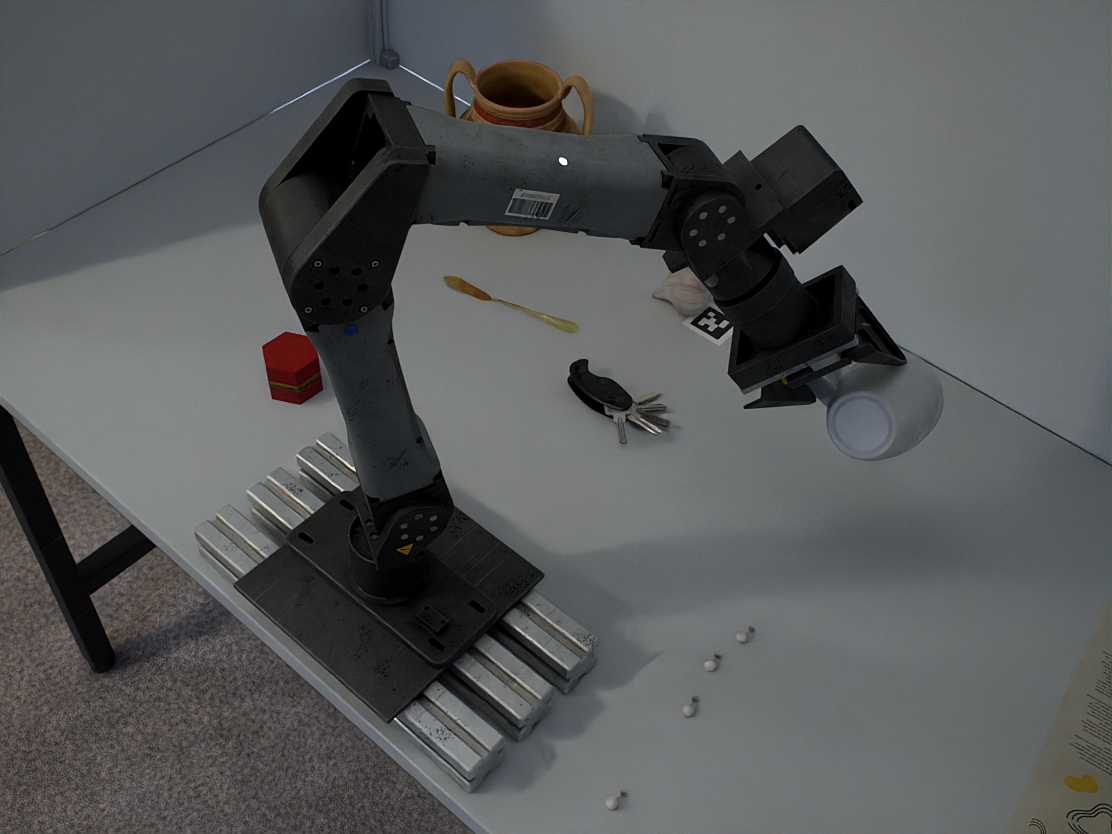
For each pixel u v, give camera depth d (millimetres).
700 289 1275
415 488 885
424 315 1295
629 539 1109
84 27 1258
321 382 1206
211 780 1702
